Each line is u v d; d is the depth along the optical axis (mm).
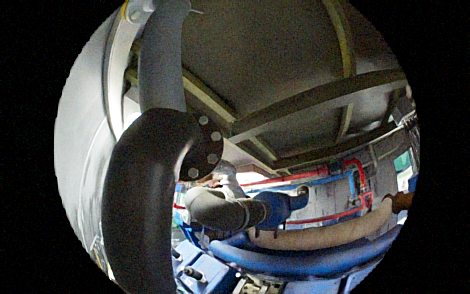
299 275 167
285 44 333
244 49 395
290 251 644
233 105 756
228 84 600
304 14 136
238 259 390
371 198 395
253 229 809
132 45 180
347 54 190
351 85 306
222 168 661
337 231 330
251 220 440
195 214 367
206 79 564
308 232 484
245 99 701
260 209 519
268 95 654
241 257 397
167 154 86
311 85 517
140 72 79
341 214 572
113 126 497
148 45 63
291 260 271
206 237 591
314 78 466
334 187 1364
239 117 836
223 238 749
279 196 715
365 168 978
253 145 1258
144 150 66
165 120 95
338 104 375
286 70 472
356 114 579
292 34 270
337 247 351
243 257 394
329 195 1371
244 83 589
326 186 1488
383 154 655
